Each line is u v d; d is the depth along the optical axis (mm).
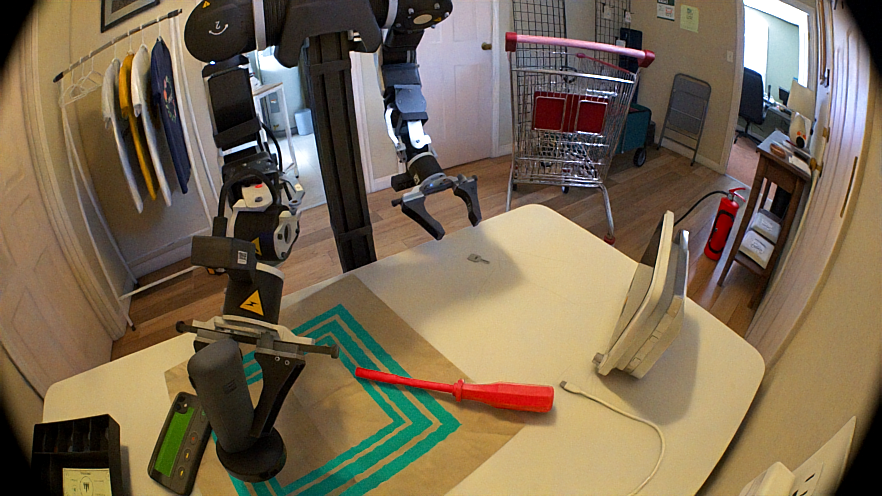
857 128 202
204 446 318
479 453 342
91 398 323
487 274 594
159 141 1268
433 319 516
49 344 638
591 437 342
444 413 388
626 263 597
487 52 2438
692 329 452
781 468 89
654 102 3209
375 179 2477
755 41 3348
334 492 300
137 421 323
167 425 322
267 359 277
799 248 759
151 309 1523
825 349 164
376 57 683
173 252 1862
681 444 304
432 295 558
